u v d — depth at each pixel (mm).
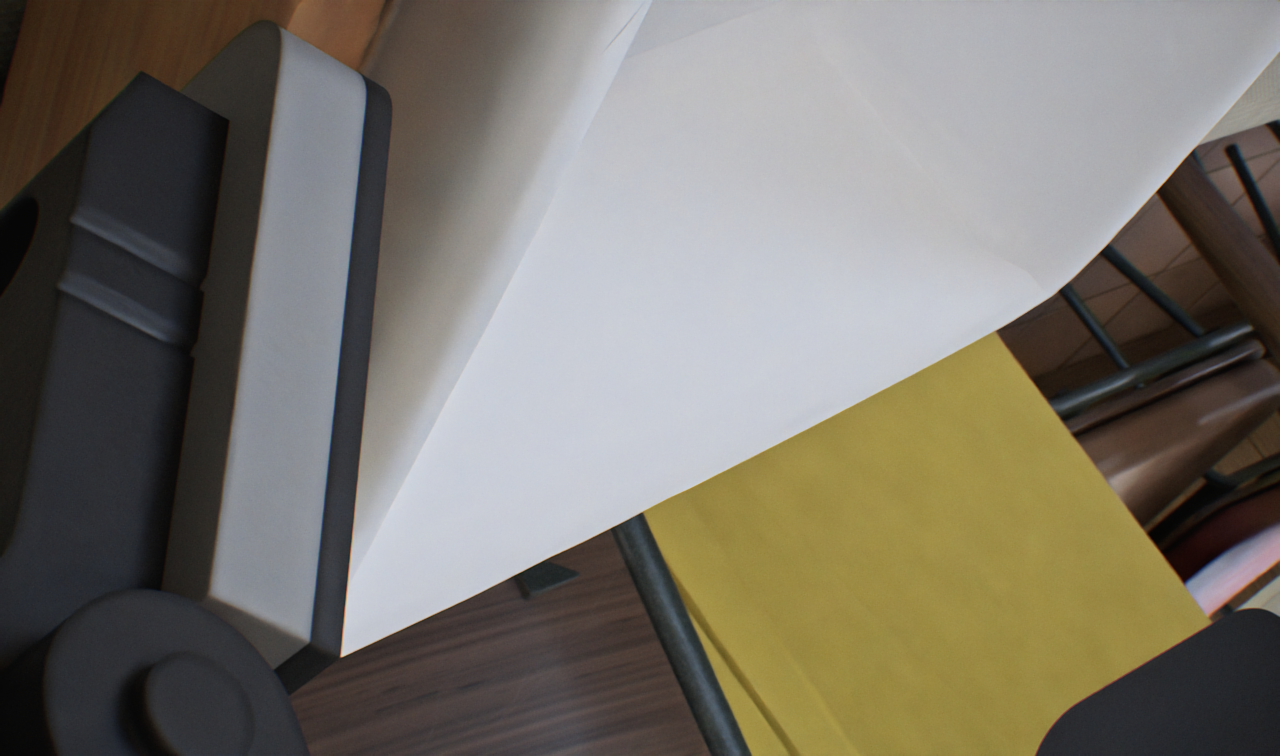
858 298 251
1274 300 2666
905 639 1698
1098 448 2584
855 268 251
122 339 134
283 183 140
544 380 234
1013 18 240
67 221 136
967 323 258
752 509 1647
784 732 1515
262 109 144
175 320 137
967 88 248
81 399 130
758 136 247
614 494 237
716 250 244
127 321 135
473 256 172
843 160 251
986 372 1950
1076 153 247
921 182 255
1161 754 186
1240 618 185
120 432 131
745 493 1653
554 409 235
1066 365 4490
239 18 171
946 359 1927
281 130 142
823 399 249
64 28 206
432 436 229
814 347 248
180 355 136
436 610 231
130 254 137
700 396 242
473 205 169
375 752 778
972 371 1939
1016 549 1836
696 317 243
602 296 238
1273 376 2760
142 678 116
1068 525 1894
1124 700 190
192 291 139
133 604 119
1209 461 2830
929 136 253
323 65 147
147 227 139
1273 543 3702
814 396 248
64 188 139
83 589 125
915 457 1828
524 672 814
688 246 243
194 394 135
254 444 130
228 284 137
